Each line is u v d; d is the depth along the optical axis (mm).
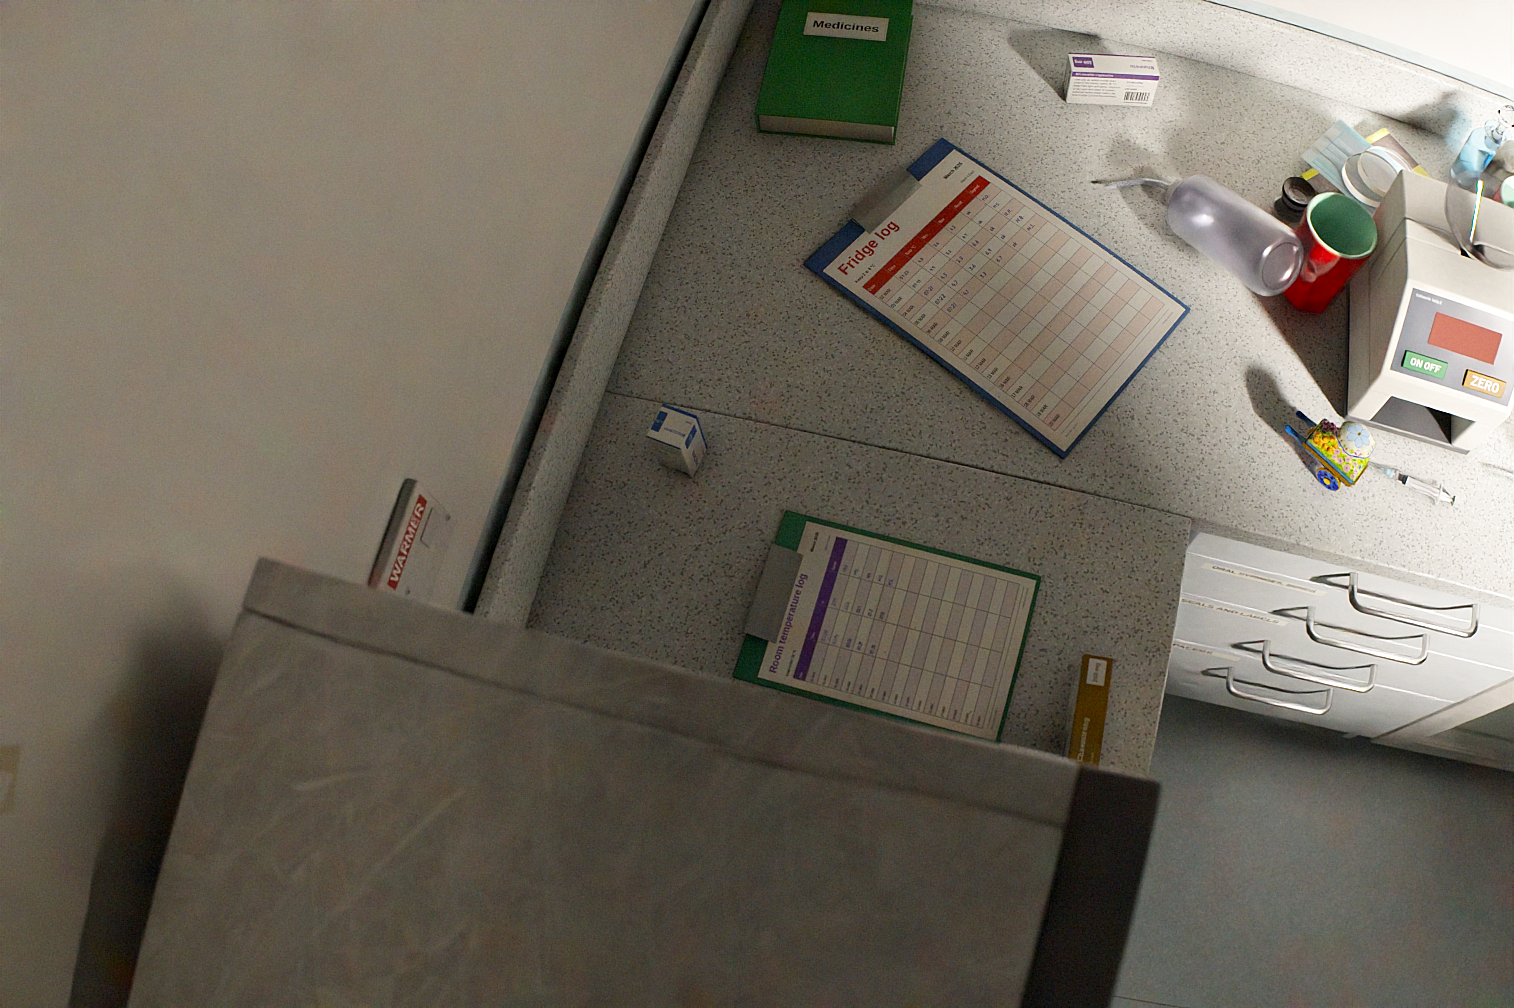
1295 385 1015
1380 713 1494
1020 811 467
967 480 1016
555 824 484
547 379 1001
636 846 478
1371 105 1106
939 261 1087
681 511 1032
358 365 681
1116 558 979
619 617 1006
